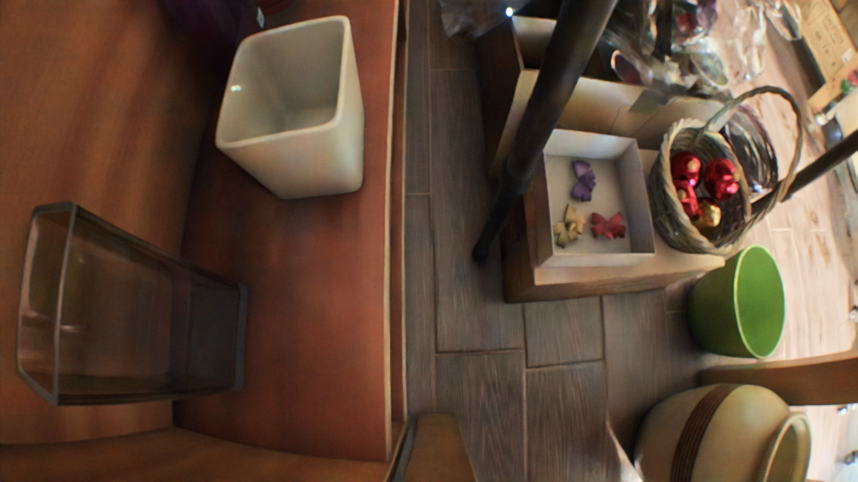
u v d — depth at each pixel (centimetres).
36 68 11.2
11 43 7.4
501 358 58.0
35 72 11.2
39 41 10.7
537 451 53.5
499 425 54.9
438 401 56.0
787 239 64.3
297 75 33.9
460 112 70.8
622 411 55.0
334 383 32.2
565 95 20.4
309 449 30.3
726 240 31.9
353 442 30.7
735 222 37.8
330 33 29.7
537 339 58.8
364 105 40.6
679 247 40.7
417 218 64.5
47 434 11.4
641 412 54.7
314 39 30.1
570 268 42.9
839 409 46.5
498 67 51.3
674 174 42.0
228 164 38.6
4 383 8.0
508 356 58.1
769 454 22.3
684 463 34.5
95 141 20.4
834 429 46.4
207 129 40.1
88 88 18.3
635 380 56.5
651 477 42.0
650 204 43.1
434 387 56.9
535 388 56.6
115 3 19.1
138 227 27.8
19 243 11.5
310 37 29.7
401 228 57.9
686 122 38.8
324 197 37.4
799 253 63.2
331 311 34.1
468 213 64.9
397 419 49.9
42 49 11.3
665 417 45.1
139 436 22.7
